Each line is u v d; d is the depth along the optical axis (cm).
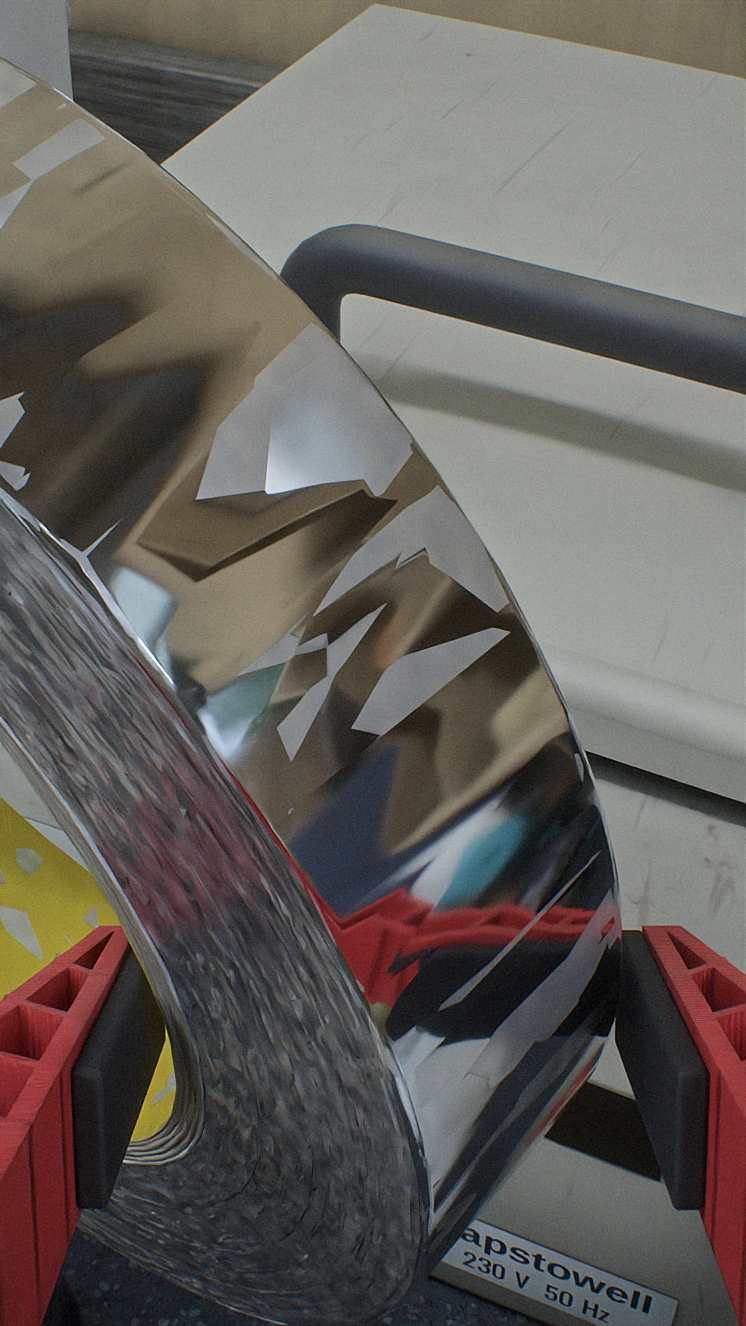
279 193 39.9
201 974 12.4
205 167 40.8
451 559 11.5
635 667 28.1
